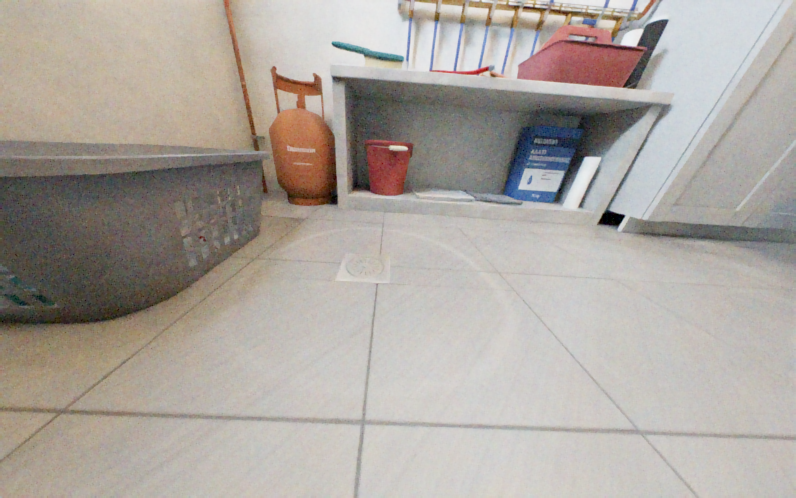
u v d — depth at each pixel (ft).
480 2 2.766
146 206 0.964
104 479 0.563
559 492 0.599
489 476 0.619
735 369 1.021
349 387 0.821
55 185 0.715
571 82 2.440
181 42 2.350
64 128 1.547
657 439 0.735
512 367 0.950
